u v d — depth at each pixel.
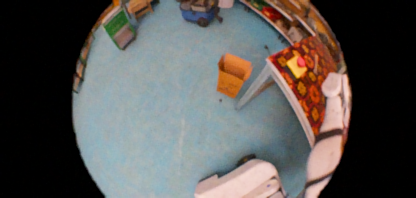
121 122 1.090
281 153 1.027
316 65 0.420
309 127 0.350
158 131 1.081
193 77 1.235
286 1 1.051
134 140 1.045
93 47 1.548
